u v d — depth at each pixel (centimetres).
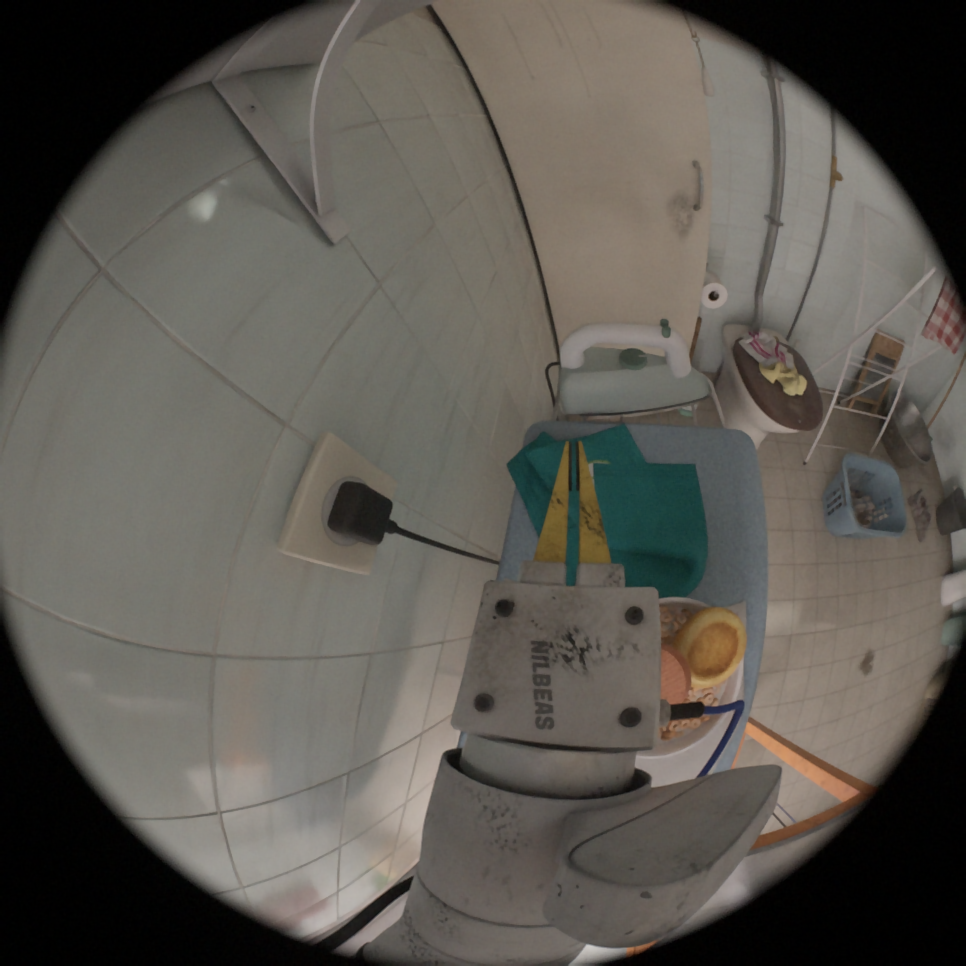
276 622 14.4
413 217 23.1
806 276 52.7
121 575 5.8
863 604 46.3
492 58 17.7
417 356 27.6
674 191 40.2
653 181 40.1
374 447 23.3
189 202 5.3
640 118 25.5
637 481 34.1
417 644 29.9
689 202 41.0
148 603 7.0
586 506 13.6
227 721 9.1
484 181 37.4
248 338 12.1
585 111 28.3
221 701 9.3
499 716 6.6
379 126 14.3
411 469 28.3
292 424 15.9
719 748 5.6
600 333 32.5
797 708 45.4
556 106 28.7
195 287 8.2
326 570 18.8
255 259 10.9
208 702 8.4
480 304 40.2
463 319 35.7
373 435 23.0
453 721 6.7
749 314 84.7
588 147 37.3
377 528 18.5
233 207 8.0
